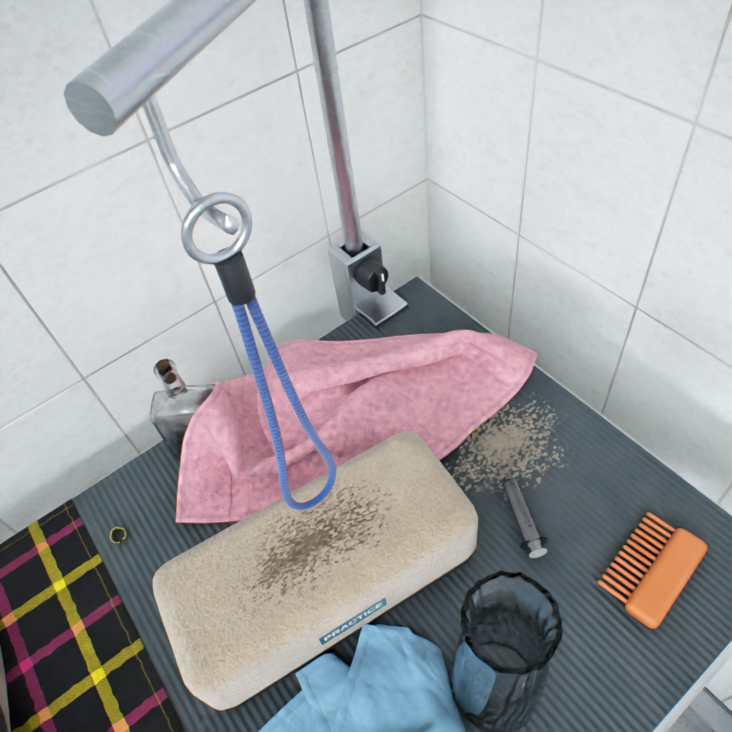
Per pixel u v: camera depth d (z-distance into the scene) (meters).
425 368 0.808
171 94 0.657
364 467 0.604
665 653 0.572
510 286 0.970
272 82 0.724
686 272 0.684
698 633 0.580
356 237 0.826
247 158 0.762
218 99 0.694
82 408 0.823
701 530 0.641
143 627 0.637
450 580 0.636
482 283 1.029
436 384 0.790
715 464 0.812
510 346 0.812
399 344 0.825
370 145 0.876
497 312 1.040
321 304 1.008
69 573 0.682
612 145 0.672
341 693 0.571
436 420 0.755
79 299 0.728
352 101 0.812
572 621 0.599
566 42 0.648
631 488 0.679
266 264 0.883
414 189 0.988
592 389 0.942
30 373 0.743
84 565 0.686
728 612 0.588
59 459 0.848
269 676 0.545
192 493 0.709
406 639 0.597
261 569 0.550
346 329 0.873
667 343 0.765
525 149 0.782
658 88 0.593
